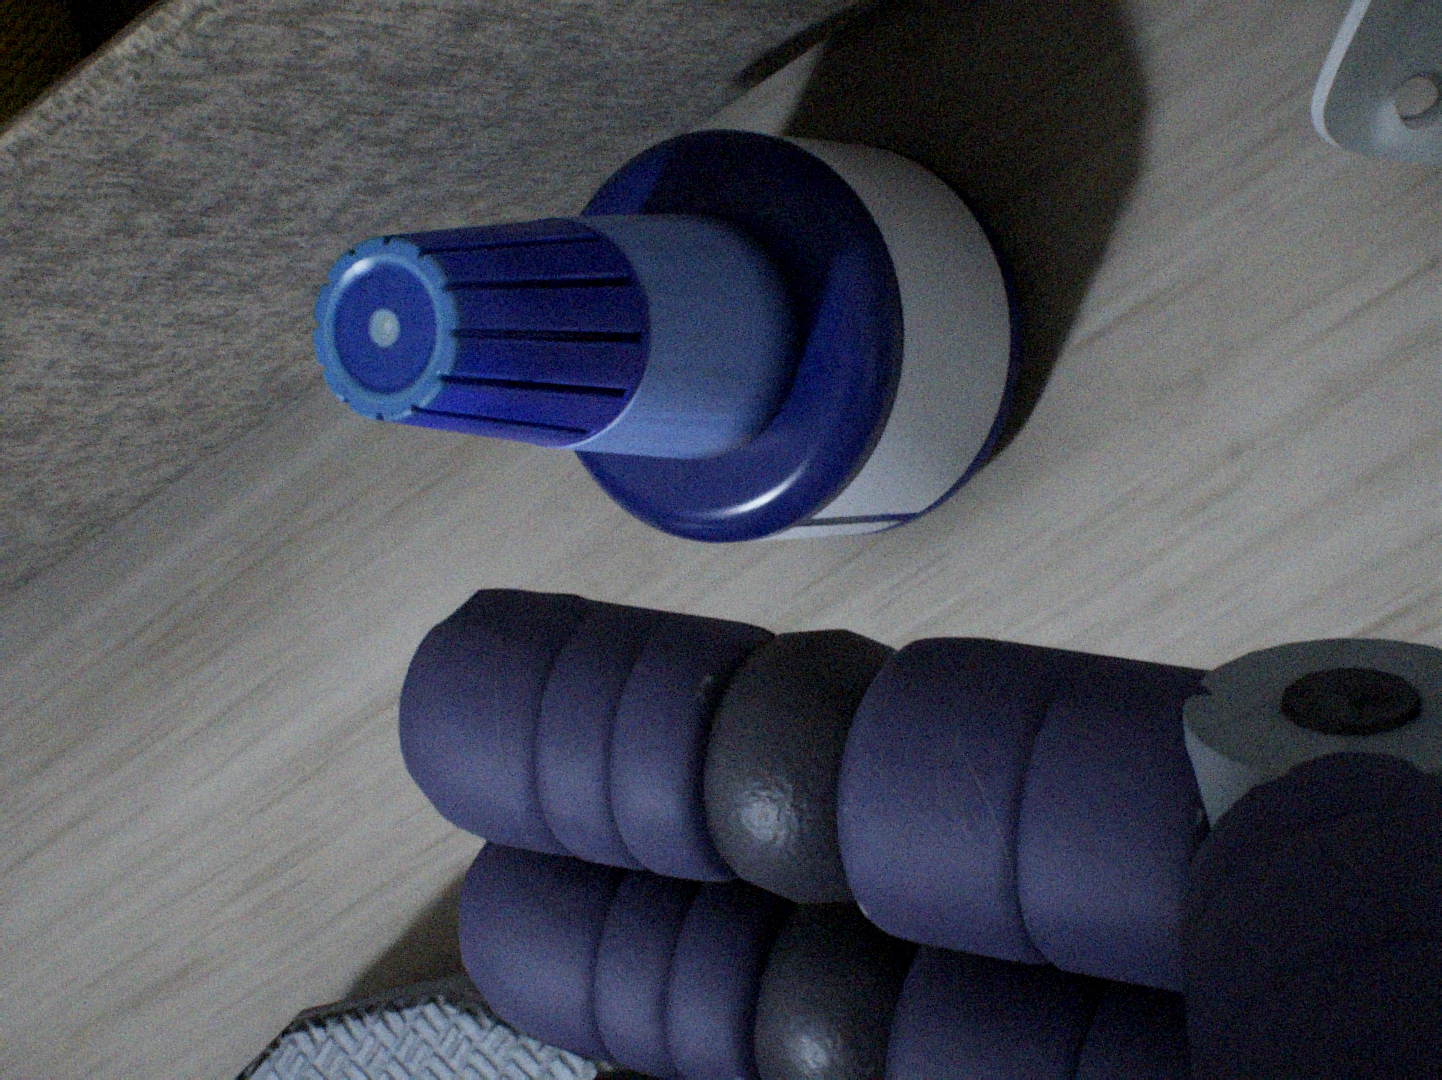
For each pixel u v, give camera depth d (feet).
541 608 0.659
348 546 1.351
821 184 1.110
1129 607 1.174
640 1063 0.693
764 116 1.243
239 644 1.382
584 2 1.047
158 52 0.961
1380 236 1.122
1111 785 0.591
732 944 0.675
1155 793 0.587
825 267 1.103
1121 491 1.174
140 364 1.182
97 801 1.425
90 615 1.424
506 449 1.309
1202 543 1.159
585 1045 0.698
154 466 1.323
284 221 1.114
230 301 1.161
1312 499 1.138
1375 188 1.122
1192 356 1.159
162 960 1.410
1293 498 1.141
